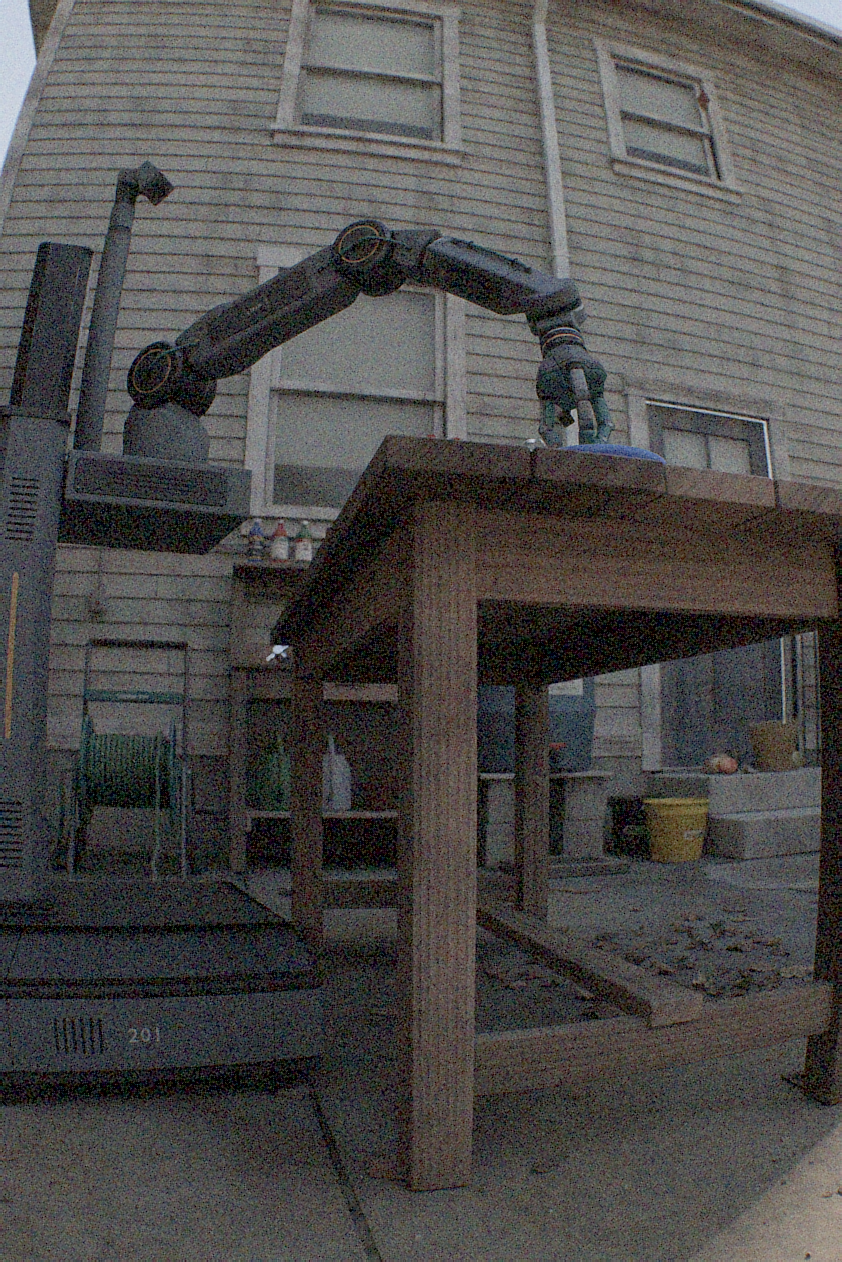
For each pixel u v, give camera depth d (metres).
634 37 5.269
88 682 3.311
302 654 2.034
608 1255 0.672
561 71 5.031
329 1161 0.907
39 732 1.158
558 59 5.046
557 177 4.740
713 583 1.028
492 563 0.963
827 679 1.087
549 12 5.123
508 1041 0.896
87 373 1.488
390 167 4.608
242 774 3.463
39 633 1.169
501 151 4.808
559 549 0.985
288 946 1.175
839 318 5.273
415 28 4.966
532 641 2.157
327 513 4.192
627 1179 0.838
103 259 1.526
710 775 4.021
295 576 4.106
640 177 5.003
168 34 4.407
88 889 1.351
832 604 1.070
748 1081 1.104
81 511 1.278
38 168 4.113
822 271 5.307
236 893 1.421
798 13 5.039
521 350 4.628
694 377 4.881
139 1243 0.668
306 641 1.961
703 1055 0.947
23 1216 0.676
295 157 4.479
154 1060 1.043
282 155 4.464
